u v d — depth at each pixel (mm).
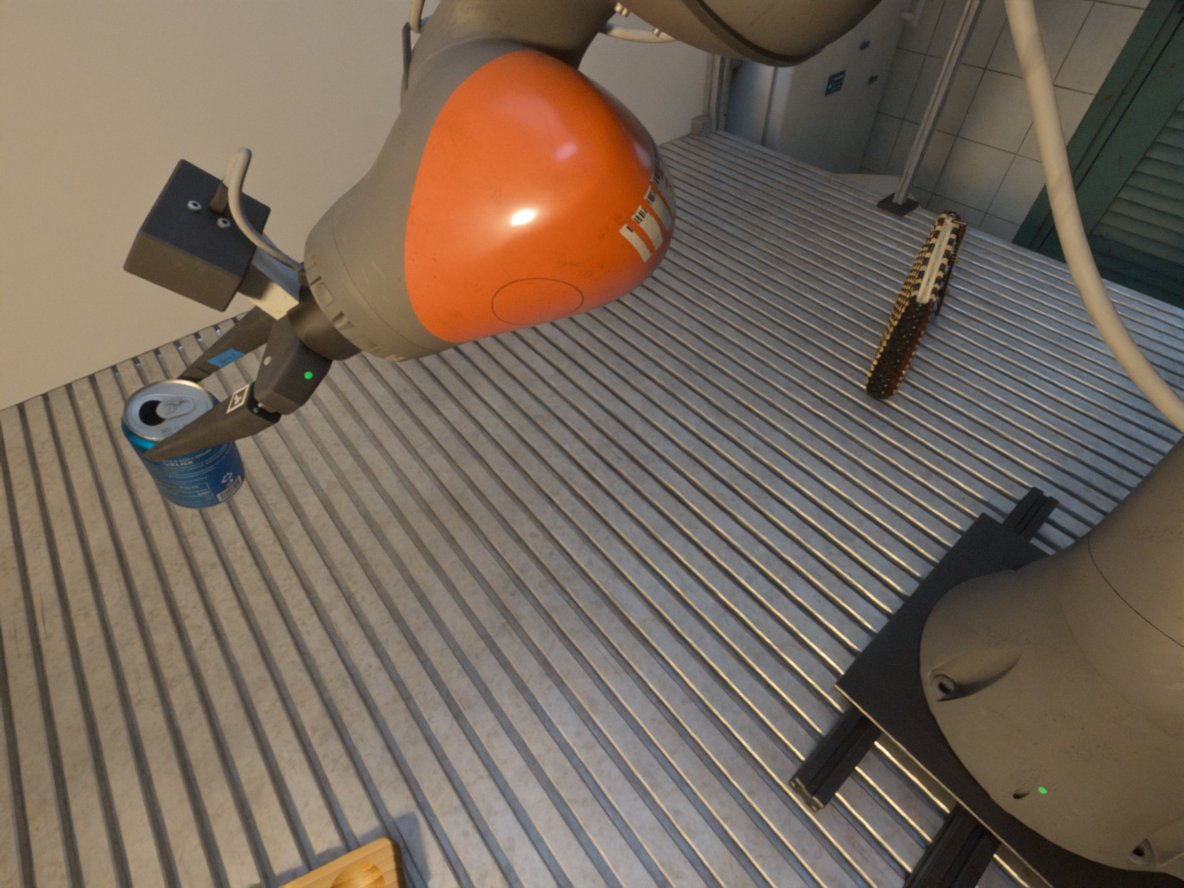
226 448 459
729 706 537
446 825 480
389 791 497
